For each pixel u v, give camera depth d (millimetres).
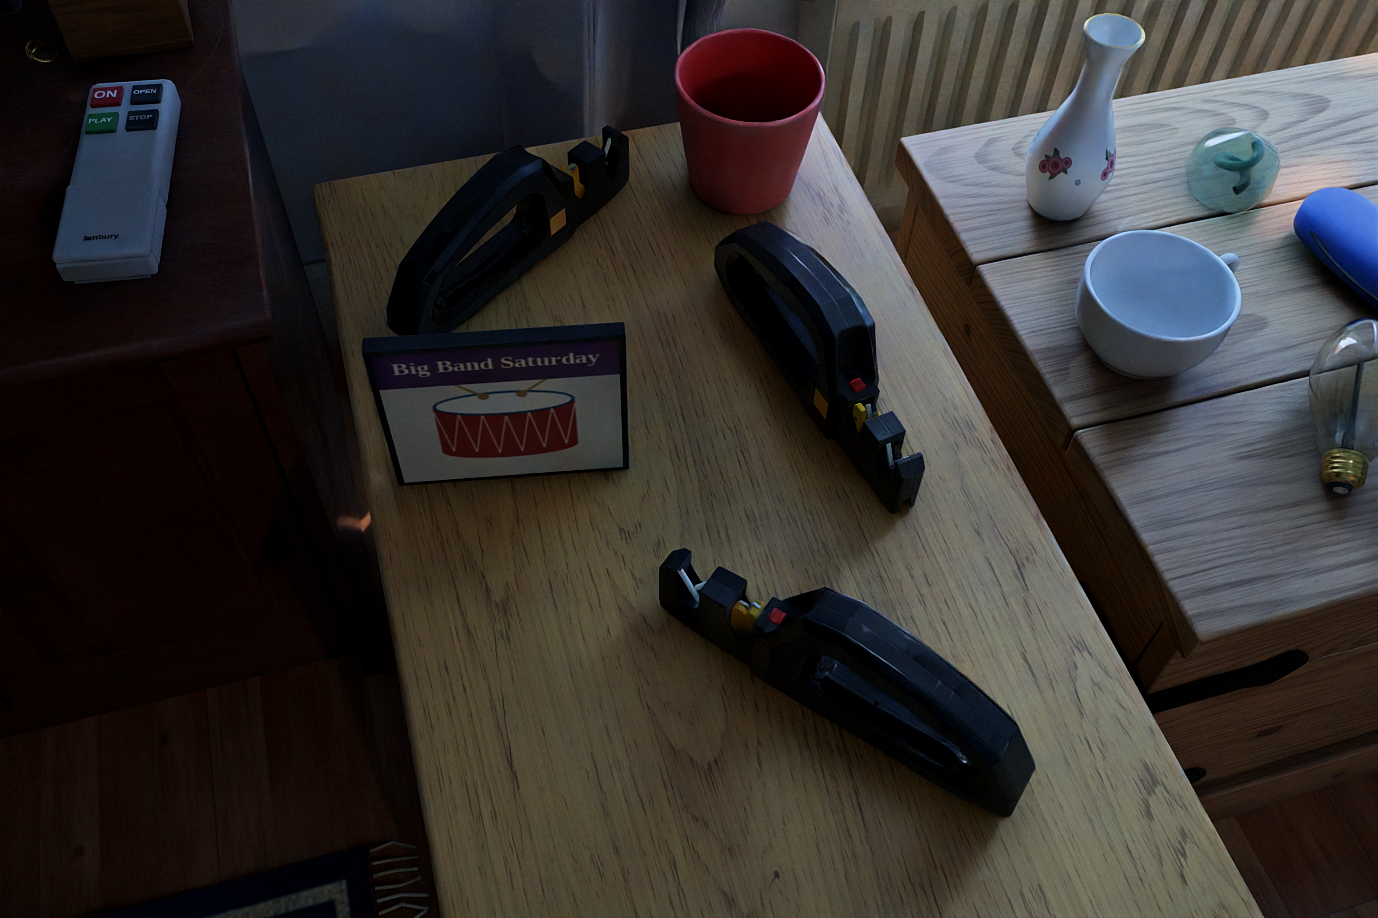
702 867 639
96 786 1114
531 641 713
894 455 769
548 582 736
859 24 1184
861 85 1241
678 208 930
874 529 765
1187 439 809
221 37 949
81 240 782
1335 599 741
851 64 1220
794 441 804
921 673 620
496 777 664
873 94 1263
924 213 963
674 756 674
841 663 634
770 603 676
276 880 1064
